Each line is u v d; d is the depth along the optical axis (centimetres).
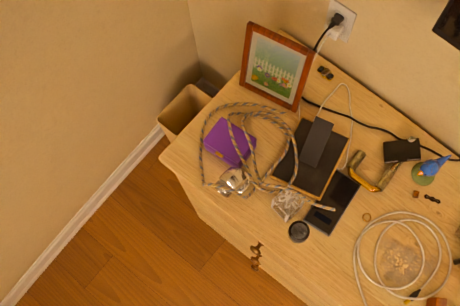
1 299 169.4
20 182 133.3
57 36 106.4
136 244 186.0
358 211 105.9
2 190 127.9
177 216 188.9
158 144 196.2
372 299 101.2
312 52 92.4
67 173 153.7
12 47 96.3
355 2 92.3
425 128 113.1
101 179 178.6
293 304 181.0
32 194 143.2
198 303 180.7
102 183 181.6
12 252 155.0
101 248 185.4
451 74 90.2
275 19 118.8
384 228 105.0
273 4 113.4
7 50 95.7
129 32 130.1
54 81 116.8
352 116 111.2
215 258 185.0
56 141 135.9
